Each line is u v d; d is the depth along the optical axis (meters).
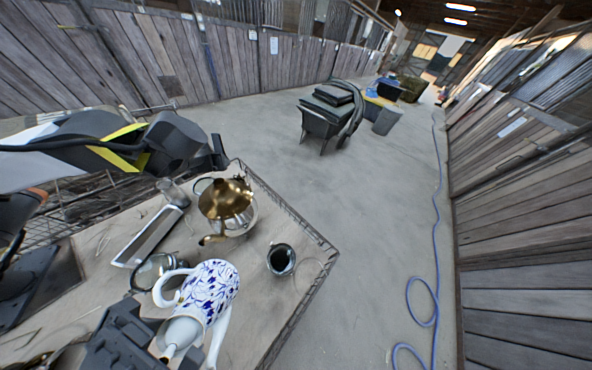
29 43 1.190
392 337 0.945
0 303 0.294
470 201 1.717
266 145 2.127
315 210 1.527
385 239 1.437
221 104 2.761
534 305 0.790
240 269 0.439
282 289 0.424
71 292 0.338
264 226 0.544
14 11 1.078
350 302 1.041
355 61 6.162
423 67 11.917
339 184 1.848
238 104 2.881
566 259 0.791
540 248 0.919
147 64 1.838
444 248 1.482
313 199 1.618
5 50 1.133
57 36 1.266
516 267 0.967
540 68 2.138
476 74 5.138
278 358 0.802
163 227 0.438
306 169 1.928
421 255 1.385
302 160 2.038
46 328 0.295
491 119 2.457
